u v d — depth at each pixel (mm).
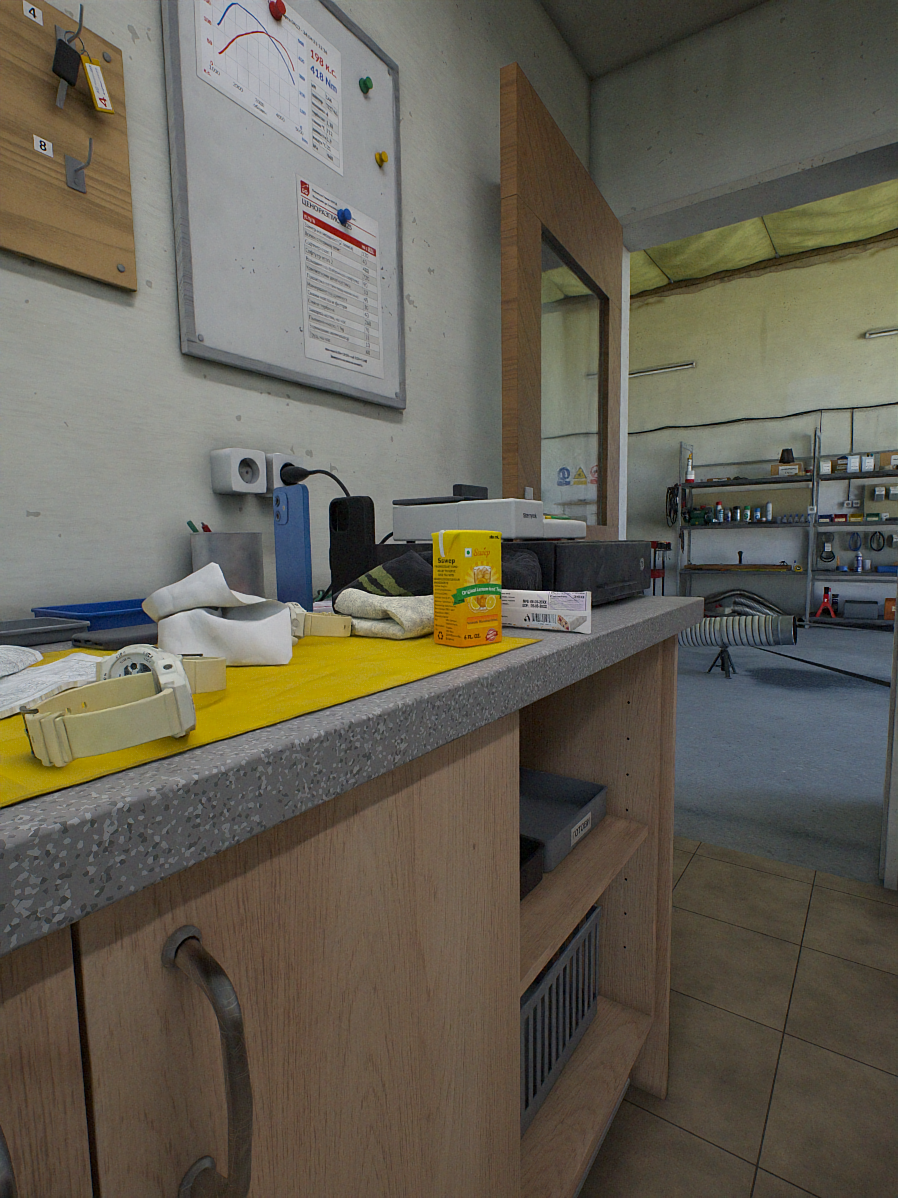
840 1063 1197
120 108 814
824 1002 1355
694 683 4345
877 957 1496
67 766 274
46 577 781
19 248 728
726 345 7575
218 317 946
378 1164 446
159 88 869
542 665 536
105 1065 280
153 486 890
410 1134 477
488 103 1553
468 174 1497
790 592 7365
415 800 462
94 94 766
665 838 1077
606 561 878
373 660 510
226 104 940
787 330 7200
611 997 1143
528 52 1704
